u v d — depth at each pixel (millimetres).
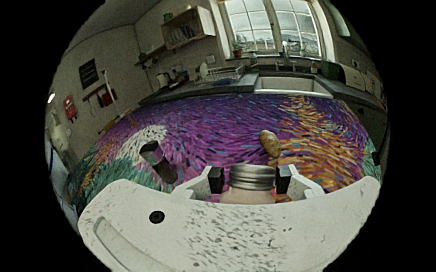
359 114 402
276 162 267
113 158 440
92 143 977
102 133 1137
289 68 971
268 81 1015
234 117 481
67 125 546
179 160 349
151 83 1836
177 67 1433
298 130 333
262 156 294
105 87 1060
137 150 447
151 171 331
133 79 1512
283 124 376
